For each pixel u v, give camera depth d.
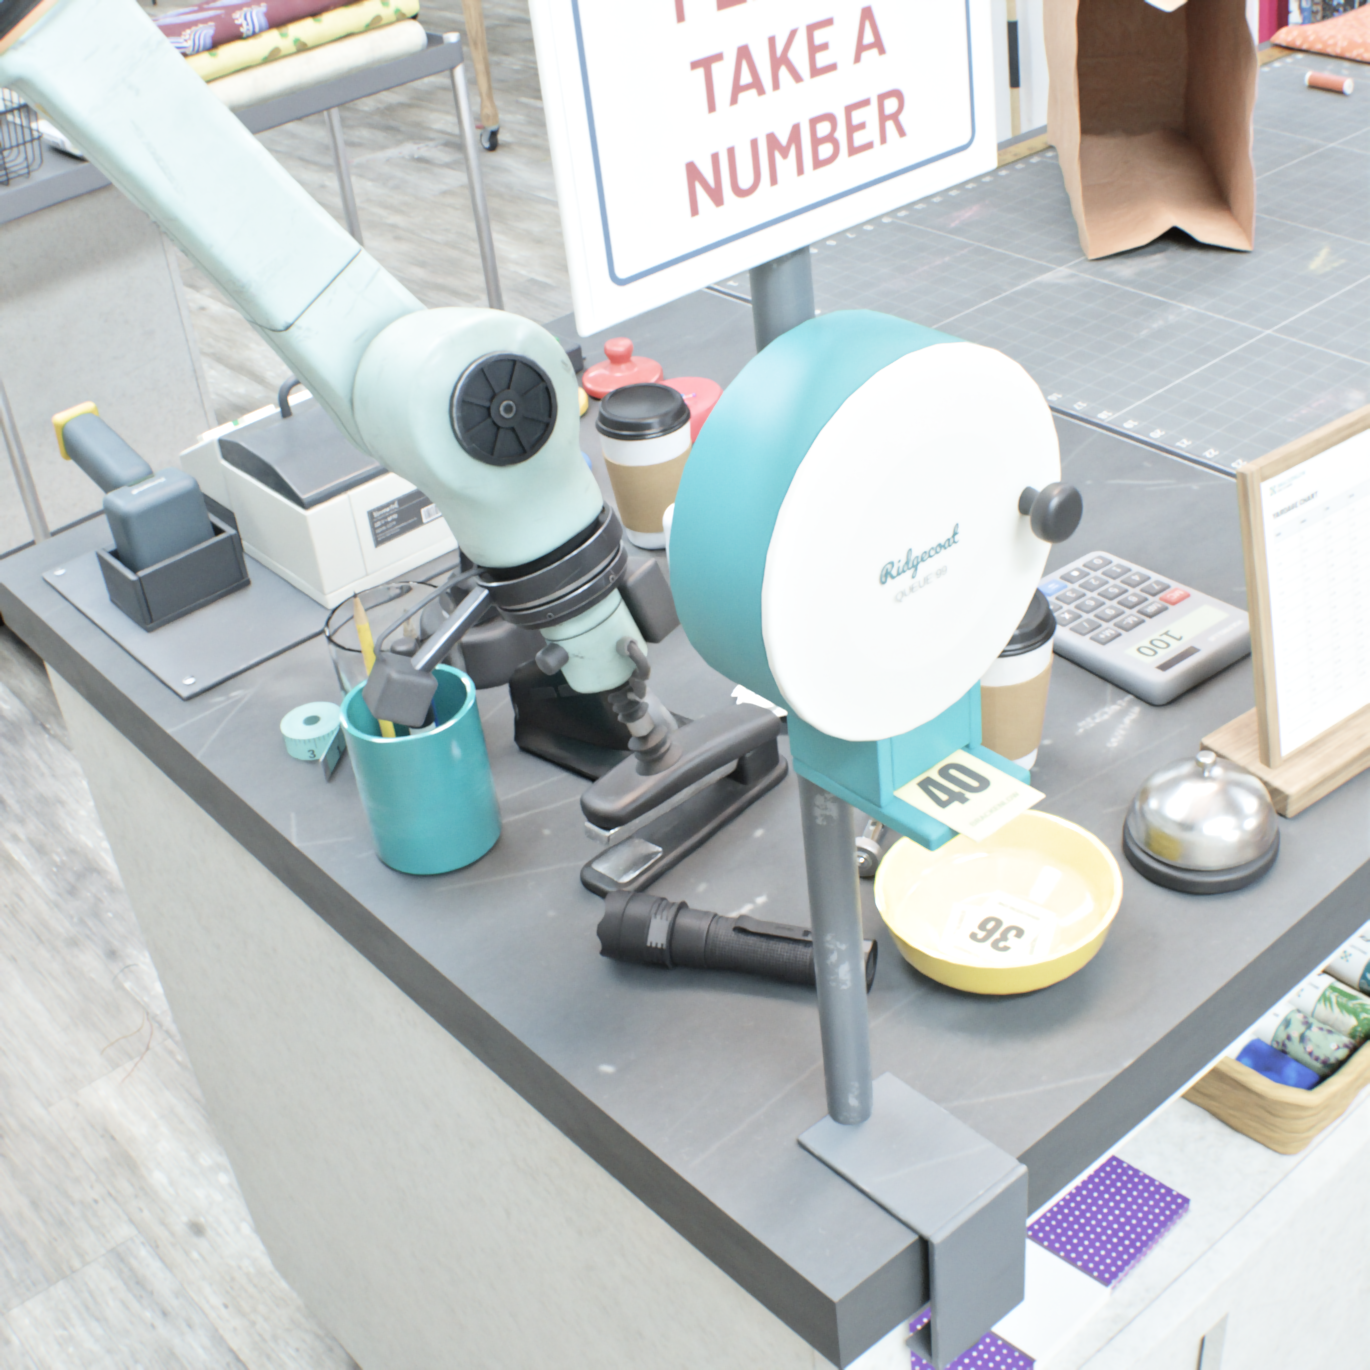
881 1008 0.919
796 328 0.629
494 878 1.038
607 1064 0.908
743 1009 0.930
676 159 0.564
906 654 0.645
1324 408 1.397
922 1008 0.916
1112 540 1.267
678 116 0.558
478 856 1.050
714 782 1.049
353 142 5.431
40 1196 2.087
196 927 1.430
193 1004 1.570
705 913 0.948
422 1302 1.410
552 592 0.808
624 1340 1.060
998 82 4.236
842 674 0.629
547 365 0.782
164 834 1.378
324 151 5.391
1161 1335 1.080
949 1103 0.861
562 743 1.113
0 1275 1.990
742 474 0.603
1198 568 1.225
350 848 1.075
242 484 1.321
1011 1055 0.882
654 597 0.859
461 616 0.819
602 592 0.823
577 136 0.537
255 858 1.207
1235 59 1.635
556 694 1.098
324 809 1.109
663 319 1.671
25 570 1.411
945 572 0.641
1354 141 1.903
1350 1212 1.302
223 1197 2.063
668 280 0.580
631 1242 0.972
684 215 0.574
